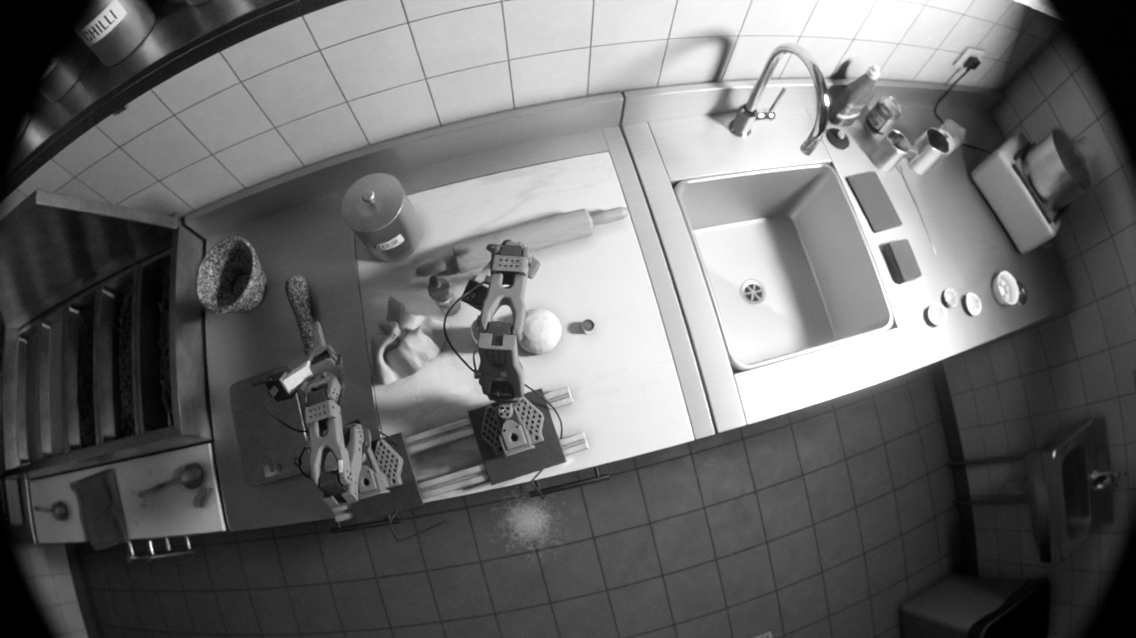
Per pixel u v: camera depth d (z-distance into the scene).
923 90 1.072
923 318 1.021
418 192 1.063
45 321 0.949
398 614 1.696
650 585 1.738
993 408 1.528
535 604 1.719
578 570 1.748
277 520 0.911
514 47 0.820
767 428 1.862
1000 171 0.982
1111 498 0.894
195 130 0.728
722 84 1.022
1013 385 1.401
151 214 0.820
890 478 1.820
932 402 1.888
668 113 1.087
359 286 1.022
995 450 1.530
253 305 0.996
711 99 1.056
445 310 0.966
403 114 0.919
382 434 0.889
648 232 1.047
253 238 1.039
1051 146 0.805
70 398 0.910
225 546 1.720
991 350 1.503
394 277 1.021
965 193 1.103
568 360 0.990
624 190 1.067
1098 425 0.968
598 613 1.714
